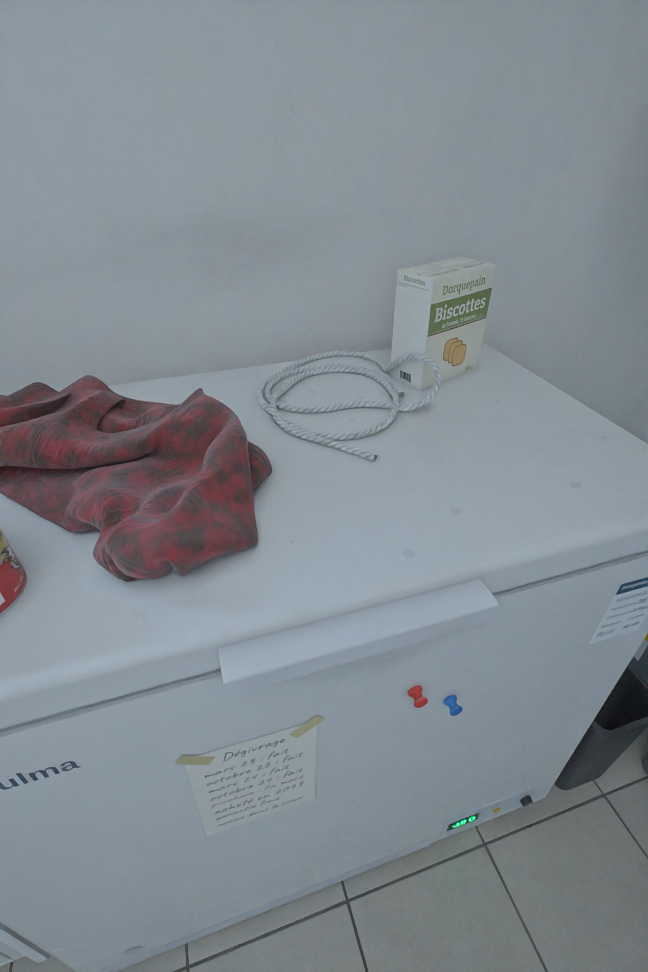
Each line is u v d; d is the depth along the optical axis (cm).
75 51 64.4
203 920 82.5
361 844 84.9
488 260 99.2
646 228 106.1
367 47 73.5
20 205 71.8
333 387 79.6
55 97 66.4
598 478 58.7
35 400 62.8
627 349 124.7
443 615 44.8
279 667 40.9
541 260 102.8
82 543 50.6
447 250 95.4
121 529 44.2
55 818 50.6
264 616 43.0
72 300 80.8
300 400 76.0
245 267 86.0
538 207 96.0
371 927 90.9
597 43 82.6
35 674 38.7
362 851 87.3
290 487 57.9
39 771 45.1
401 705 59.7
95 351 86.4
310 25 70.1
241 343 93.5
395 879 96.7
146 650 40.5
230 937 90.0
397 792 75.9
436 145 84.1
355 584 45.7
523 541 50.1
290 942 89.3
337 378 82.3
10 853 51.8
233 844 68.2
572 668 69.0
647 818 104.5
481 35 77.0
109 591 45.3
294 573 46.9
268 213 82.2
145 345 88.4
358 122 78.7
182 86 69.7
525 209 95.4
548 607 56.8
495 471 60.1
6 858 52.2
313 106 75.7
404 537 50.8
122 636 41.3
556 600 56.4
